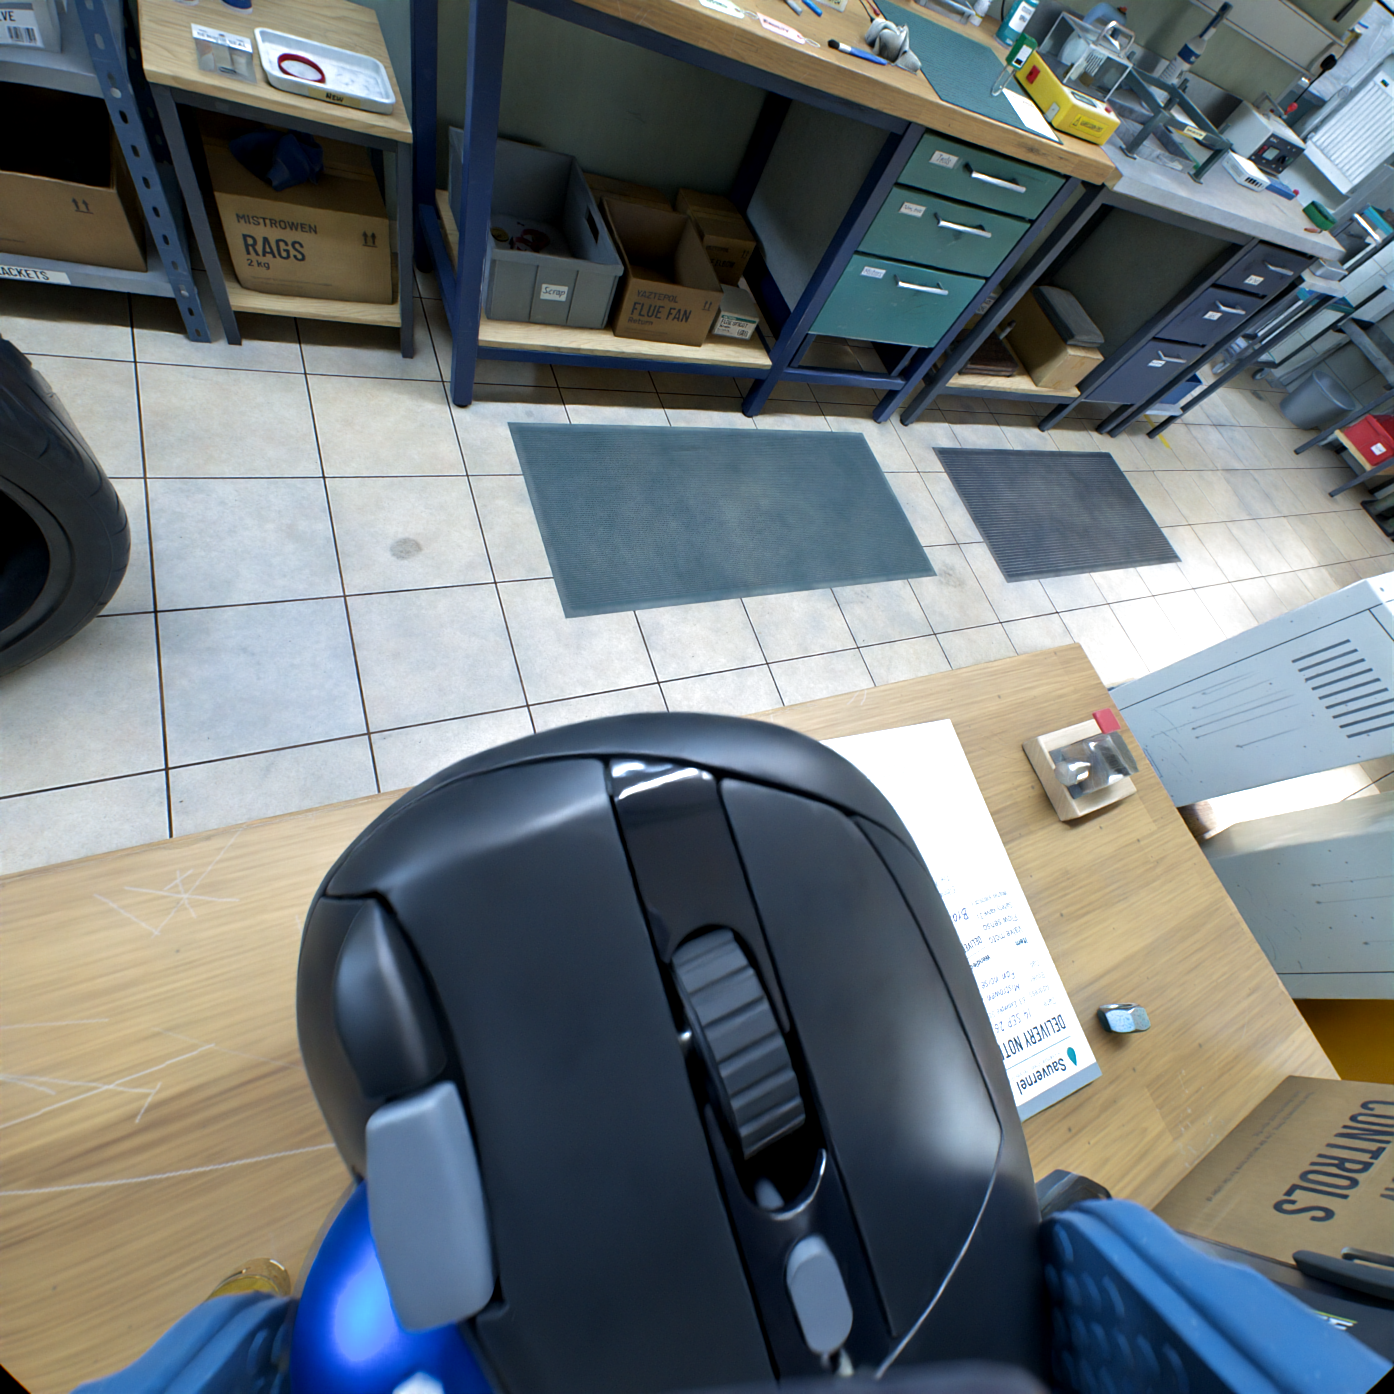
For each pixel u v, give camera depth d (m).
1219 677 1.367
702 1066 0.071
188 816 1.032
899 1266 0.060
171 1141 0.302
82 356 1.294
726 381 2.031
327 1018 0.062
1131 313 2.350
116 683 1.074
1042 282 2.570
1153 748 1.504
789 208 1.727
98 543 0.896
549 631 1.419
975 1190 0.068
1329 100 3.760
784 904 0.065
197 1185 0.299
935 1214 0.064
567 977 0.058
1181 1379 0.057
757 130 1.725
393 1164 0.051
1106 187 1.628
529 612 1.421
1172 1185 0.484
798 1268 0.055
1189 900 0.622
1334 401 3.694
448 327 1.693
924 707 0.601
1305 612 1.231
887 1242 0.060
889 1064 0.065
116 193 1.158
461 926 0.058
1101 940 0.560
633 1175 0.055
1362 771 2.445
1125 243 2.335
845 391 2.257
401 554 1.366
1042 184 1.561
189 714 1.094
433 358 1.629
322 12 1.239
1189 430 3.269
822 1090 0.061
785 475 1.933
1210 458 3.212
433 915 0.058
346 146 1.401
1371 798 1.447
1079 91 1.482
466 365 1.485
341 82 1.167
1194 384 2.793
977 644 1.936
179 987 0.325
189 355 1.381
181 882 0.343
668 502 1.709
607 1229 0.053
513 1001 0.057
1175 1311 0.060
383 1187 0.051
